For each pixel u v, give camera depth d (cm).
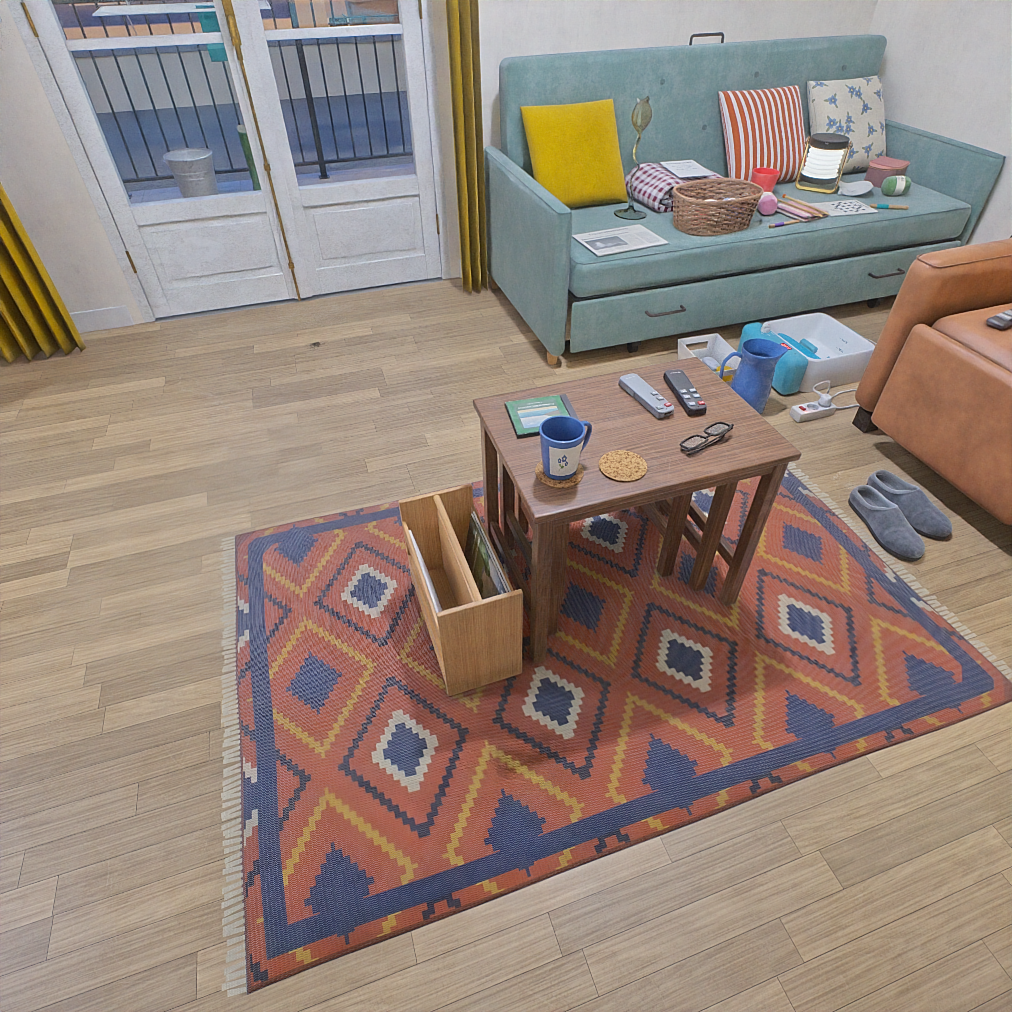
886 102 297.6
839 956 108.0
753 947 109.0
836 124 275.0
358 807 126.2
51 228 245.7
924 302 182.7
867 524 182.6
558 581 142.5
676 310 239.4
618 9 259.4
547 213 214.2
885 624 157.7
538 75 242.6
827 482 197.8
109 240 254.6
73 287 261.2
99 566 174.1
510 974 106.5
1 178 231.1
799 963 107.3
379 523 185.1
